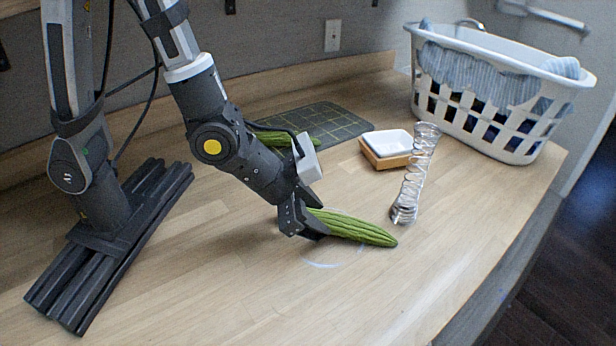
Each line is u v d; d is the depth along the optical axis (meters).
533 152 0.605
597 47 1.461
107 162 0.376
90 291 0.323
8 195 0.516
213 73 0.298
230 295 0.382
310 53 0.929
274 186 0.385
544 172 0.630
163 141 0.697
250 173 0.365
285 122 0.770
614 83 1.449
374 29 1.035
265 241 0.460
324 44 0.940
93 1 0.489
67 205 0.503
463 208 0.525
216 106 0.311
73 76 0.258
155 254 0.428
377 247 0.454
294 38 0.862
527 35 1.870
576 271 1.467
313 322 0.355
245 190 0.556
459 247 0.451
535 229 1.779
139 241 0.426
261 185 0.379
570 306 1.282
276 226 0.486
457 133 0.717
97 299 0.339
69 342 0.297
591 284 1.376
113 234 0.391
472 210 0.521
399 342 0.331
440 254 0.440
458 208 0.525
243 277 0.406
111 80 0.608
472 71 0.591
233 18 0.714
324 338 0.337
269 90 0.897
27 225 0.451
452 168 0.629
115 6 0.524
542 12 1.291
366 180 0.588
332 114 0.814
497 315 1.298
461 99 0.657
